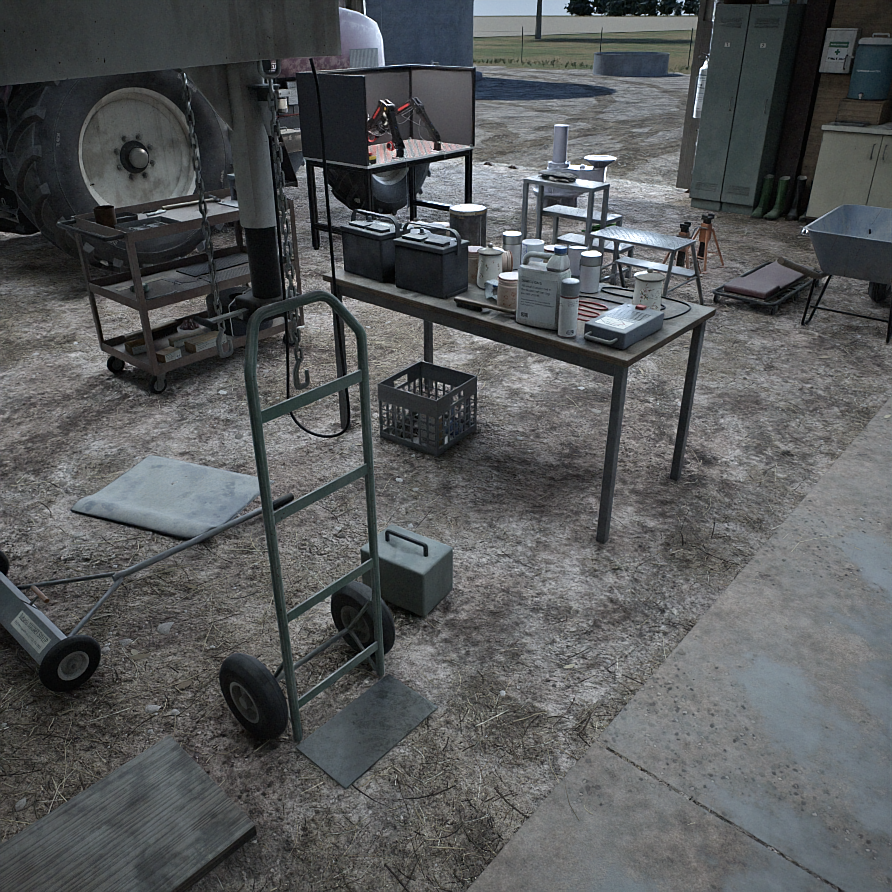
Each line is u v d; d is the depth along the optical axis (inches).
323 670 94.45
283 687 92.08
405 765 82.45
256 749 84.31
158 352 164.69
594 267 123.25
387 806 78.18
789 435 146.42
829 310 193.74
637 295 113.70
